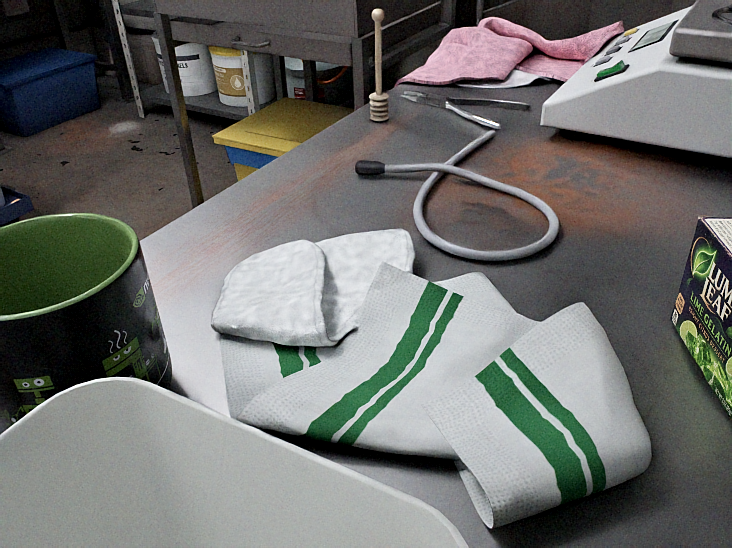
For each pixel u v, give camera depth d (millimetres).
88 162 2779
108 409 224
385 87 2874
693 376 356
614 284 430
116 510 241
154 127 3095
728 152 546
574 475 276
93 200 2482
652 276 436
